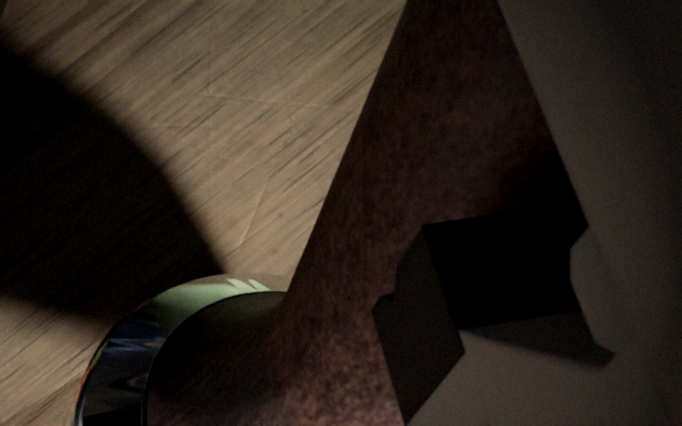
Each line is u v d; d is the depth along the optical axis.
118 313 0.214
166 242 0.220
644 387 0.056
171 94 0.237
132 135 0.234
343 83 0.230
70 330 0.215
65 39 0.250
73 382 0.209
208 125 0.231
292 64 0.235
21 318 0.218
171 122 0.234
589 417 0.061
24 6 0.257
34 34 0.252
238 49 0.239
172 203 0.224
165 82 0.239
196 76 0.238
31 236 0.226
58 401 0.208
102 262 0.220
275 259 0.214
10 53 0.251
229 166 0.226
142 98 0.238
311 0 0.242
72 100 0.241
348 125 0.225
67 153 0.235
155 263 0.218
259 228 0.218
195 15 0.246
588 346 0.066
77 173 0.232
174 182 0.226
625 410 0.057
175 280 0.216
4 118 0.242
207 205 0.222
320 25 0.238
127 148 0.232
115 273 0.219
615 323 0.057
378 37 0.234
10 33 0.254
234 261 0.215
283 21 0.241
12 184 0.233
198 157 0.228
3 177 0.235
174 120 0.234
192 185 0.225
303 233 0.215
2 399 0.210
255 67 0.236
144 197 0.226
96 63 0.245
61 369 0.211
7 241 0.227
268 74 0.235
